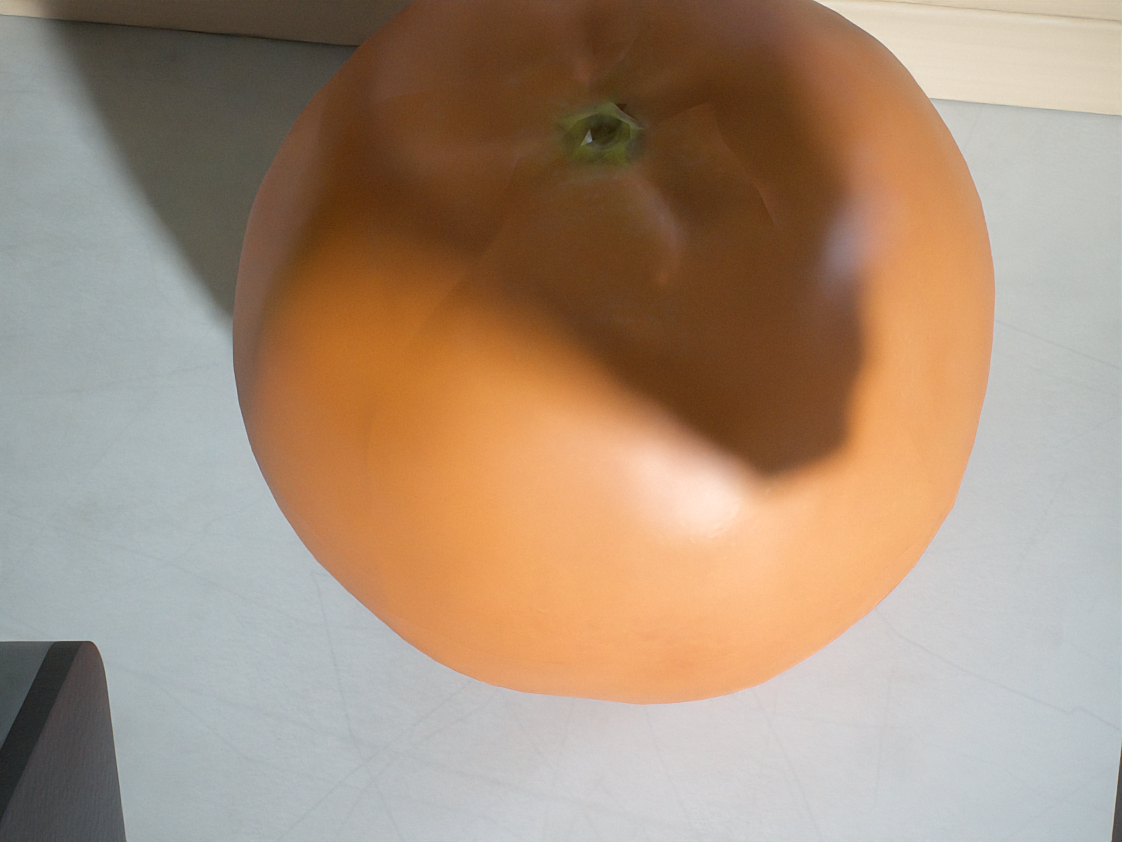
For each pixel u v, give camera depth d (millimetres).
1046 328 208
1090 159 219
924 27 215
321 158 163
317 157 164
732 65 160
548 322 150
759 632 161
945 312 162
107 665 192
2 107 230
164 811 184
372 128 160
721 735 186
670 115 158
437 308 152
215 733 188
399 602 164
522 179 155
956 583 193
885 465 158
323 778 185
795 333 152
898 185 160
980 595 192
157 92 230
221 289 215
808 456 154
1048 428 201
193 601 196
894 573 166
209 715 189
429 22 166
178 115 228
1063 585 192
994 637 190
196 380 209
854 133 159
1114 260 212
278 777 186
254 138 226
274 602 195
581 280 151
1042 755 183
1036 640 189
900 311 158
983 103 224
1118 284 210
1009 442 201
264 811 184
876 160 159
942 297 162
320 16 228
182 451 205
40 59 234
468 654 165
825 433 154
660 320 150
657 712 187
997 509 197
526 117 158
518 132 158
